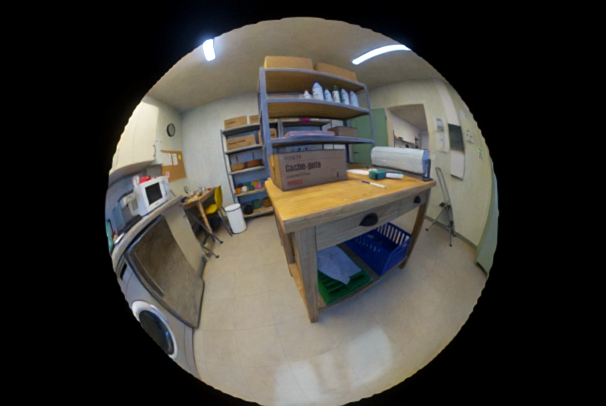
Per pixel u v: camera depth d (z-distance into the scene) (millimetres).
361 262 968
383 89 1410
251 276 1153
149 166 707
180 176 1604
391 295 759
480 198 450
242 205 1912
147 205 516
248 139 1787
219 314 721
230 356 391
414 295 664
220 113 1682
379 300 757
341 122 2551
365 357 371
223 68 696
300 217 306
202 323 589
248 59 698
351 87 832
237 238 1811
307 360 433
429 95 637
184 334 352
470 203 684
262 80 540
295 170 506
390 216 509
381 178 591
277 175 536
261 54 661
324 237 407
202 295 866
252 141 1822
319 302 695
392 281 878
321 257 965
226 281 1075
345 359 400
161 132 846
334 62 948
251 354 451
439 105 588
